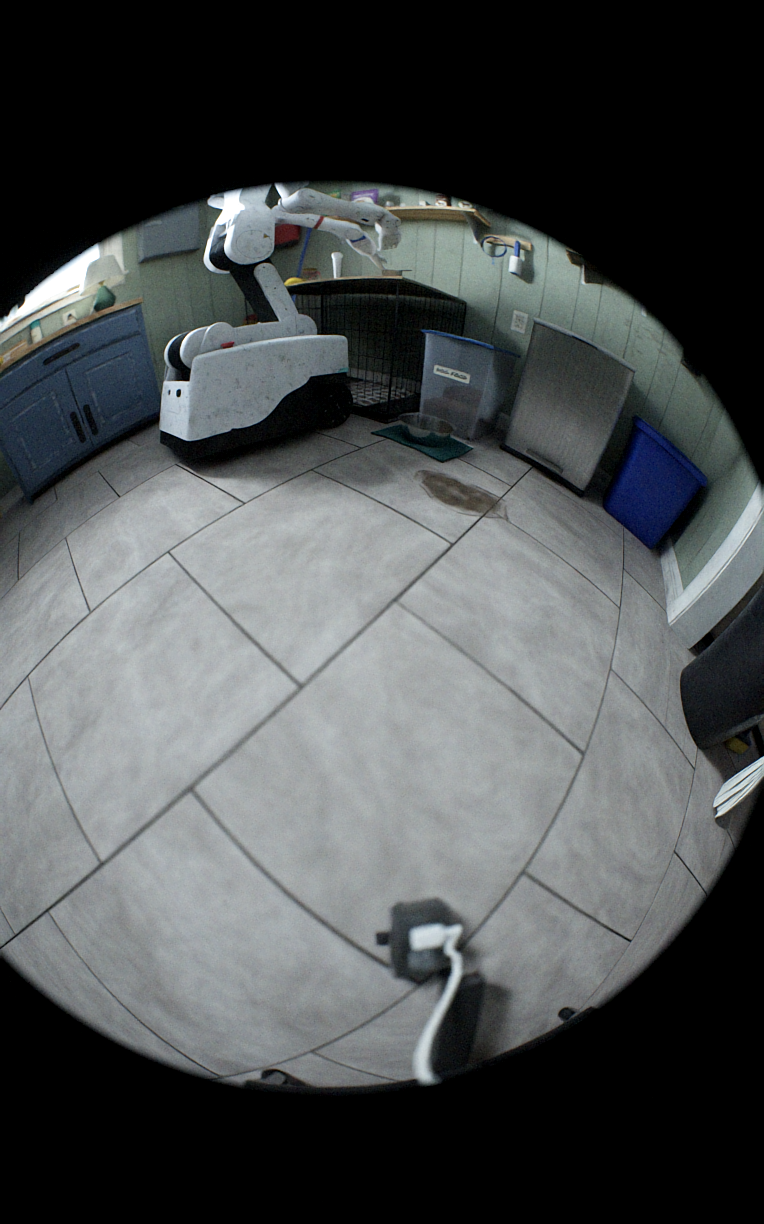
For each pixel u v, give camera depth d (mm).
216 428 719
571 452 747
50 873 259
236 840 347
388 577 580
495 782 381
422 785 387
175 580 582
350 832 356
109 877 287
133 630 519
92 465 1011
